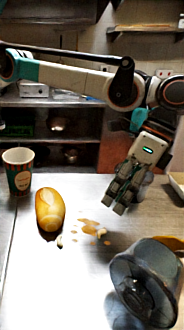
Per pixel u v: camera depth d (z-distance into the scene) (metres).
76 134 2.000
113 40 2.037
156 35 2.056
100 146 1.848
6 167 0.538
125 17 2.000
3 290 0.349
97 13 1.918
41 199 0.487
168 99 0.372
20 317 0.314
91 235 0.452
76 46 2.048
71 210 0.523
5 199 0.561
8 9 1.954
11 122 2.323
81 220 0.492
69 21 1.985
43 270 0.380
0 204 0.543
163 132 0.378
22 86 1.770
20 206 0.536
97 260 0.399
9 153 0.587
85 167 2.074
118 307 0.326
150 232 0.460
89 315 0.317
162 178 0.654
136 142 0.389
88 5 1.932
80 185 0.620
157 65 2.164
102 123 1.782
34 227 0.473
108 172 1.944
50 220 0.440
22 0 1.925
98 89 0.465
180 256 0.407
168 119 0.373
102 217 0.501
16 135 1.944
